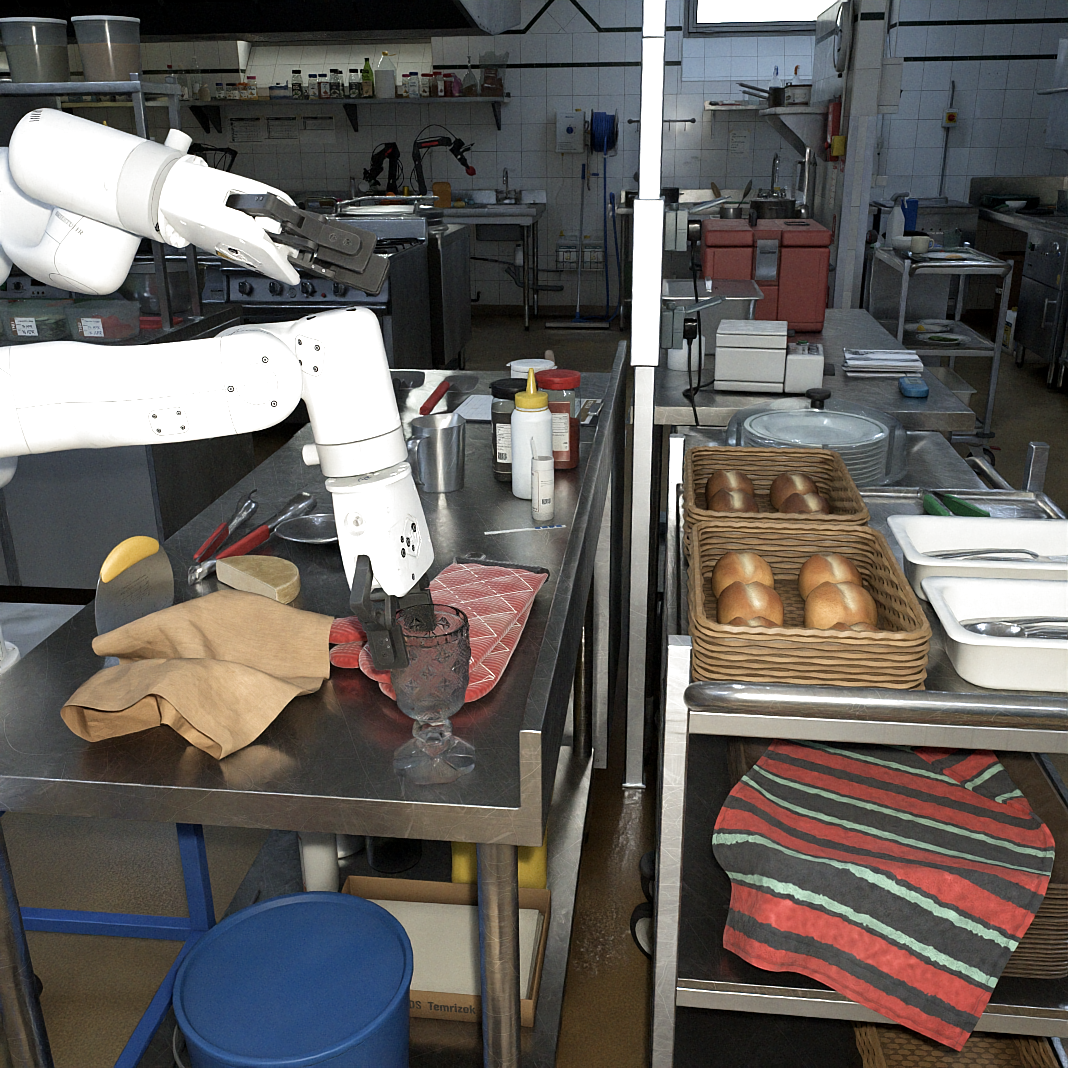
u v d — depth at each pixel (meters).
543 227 8.658
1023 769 1.316
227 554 1.483
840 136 5.058
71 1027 1.858
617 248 8.317
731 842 1.185
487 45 8.233
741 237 2.966
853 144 5.006
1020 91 7.909
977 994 1.112
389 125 8.525
